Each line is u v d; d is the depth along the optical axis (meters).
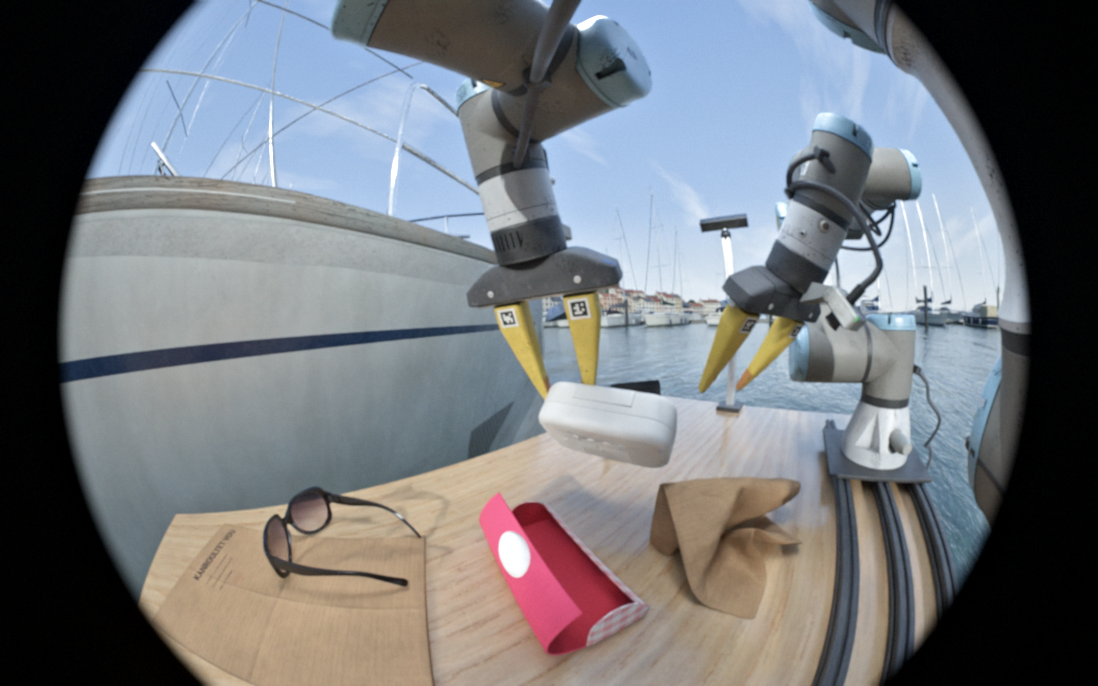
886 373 0.190
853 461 0.217
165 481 0.142
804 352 0.275
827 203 0.139
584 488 0.360
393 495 0.330
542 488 0.366
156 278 0.144
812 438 0.360
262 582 0.111
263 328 0.367
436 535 0.259
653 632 0.128
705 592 0.150
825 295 0.159
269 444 0.395
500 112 0.159
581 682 0.093
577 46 0.099
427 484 0.369
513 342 0.279
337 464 0.581
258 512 0.209
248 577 0.105
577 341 0.256
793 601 0.104
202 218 0.203
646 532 0.253
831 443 0.283
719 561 0.182
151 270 0.131
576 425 0.249
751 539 0.165
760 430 0.451
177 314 0.195
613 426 0.231
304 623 0.094
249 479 0.339
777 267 0.198
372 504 0.257
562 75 0.113
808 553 0.145
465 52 0.087
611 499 0.327
